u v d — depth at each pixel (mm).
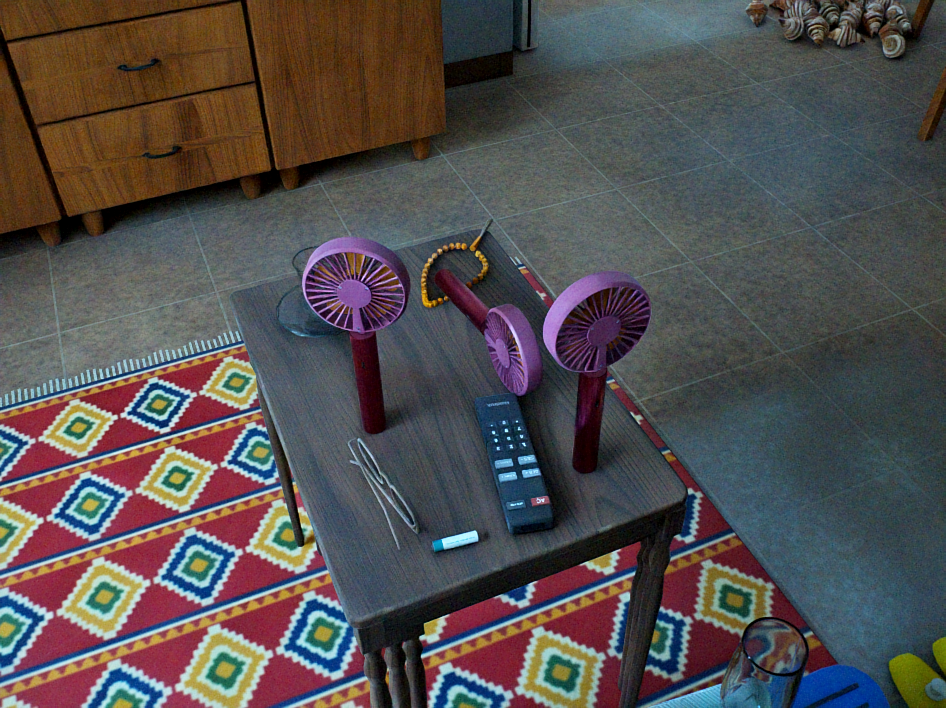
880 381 1790
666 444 1679
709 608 1419
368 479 911
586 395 876
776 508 1566
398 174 2389
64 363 1872
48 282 2075
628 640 1230
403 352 1092
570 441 982
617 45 2949
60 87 1903
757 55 2880
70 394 1797
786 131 2521
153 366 1853
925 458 1642
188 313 1984
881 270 2052
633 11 3152
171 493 1608
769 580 1454
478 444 982
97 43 1880
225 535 1539
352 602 841
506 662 1359
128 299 2024
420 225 2214
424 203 2285
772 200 2268
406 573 863
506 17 2684
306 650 1379
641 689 1323
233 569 1489
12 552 1520
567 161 2421
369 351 919
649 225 2197
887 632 1387
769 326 1917
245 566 1493
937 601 1425
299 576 1477
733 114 2597
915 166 2376
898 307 1955
